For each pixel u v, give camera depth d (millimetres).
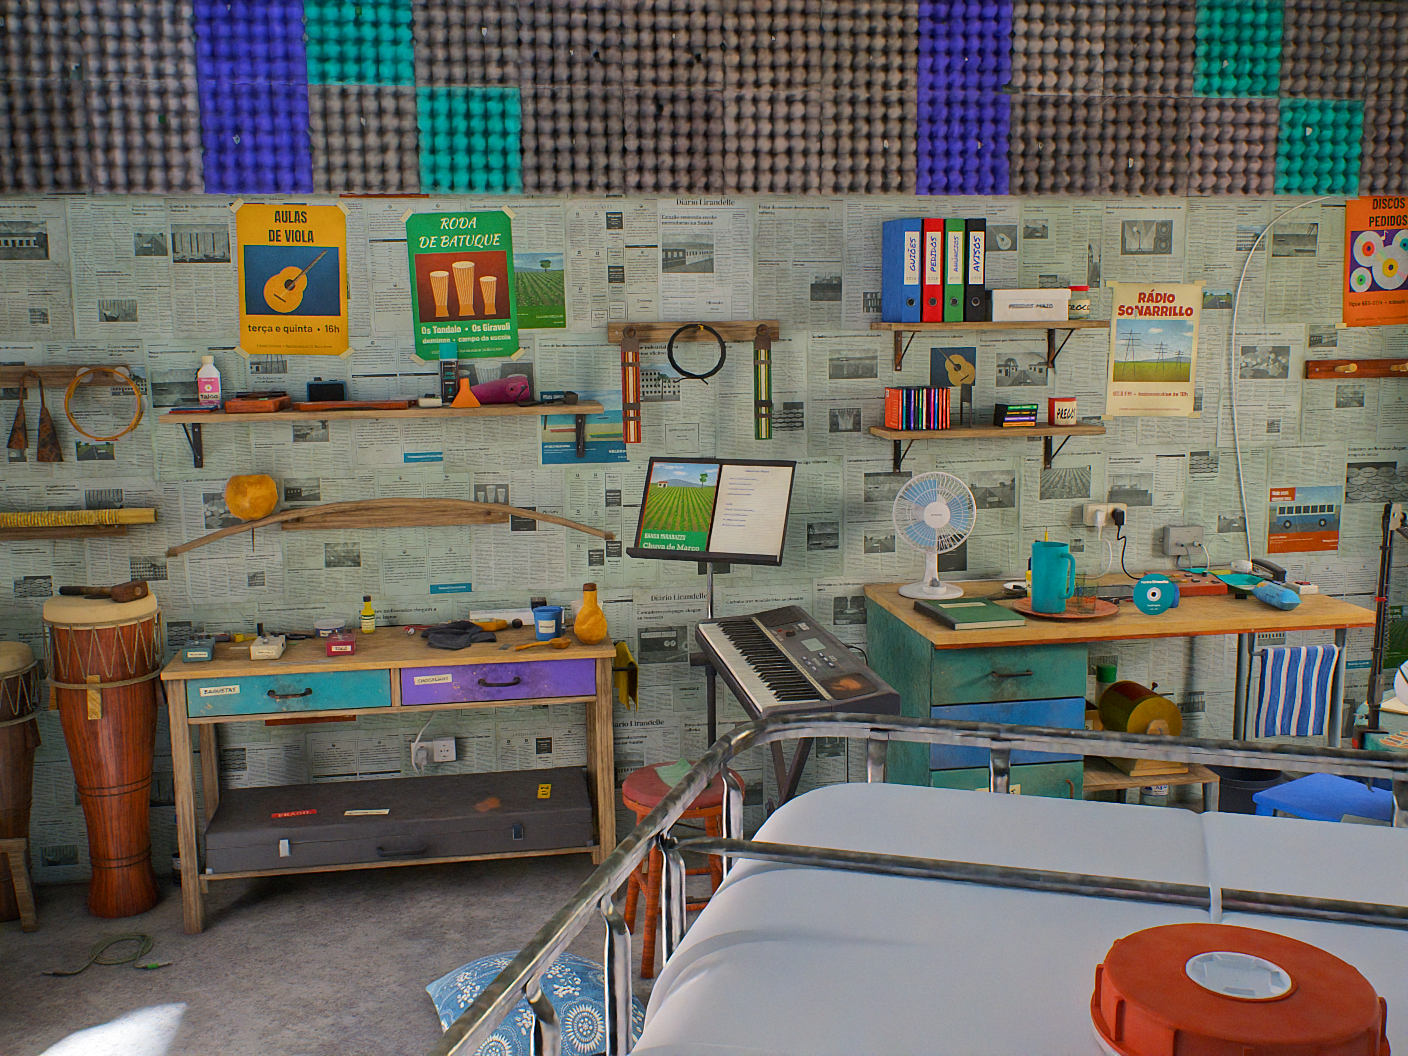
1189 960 1016
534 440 4209
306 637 4061
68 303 3936
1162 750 1588
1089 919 1201
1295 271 4530
